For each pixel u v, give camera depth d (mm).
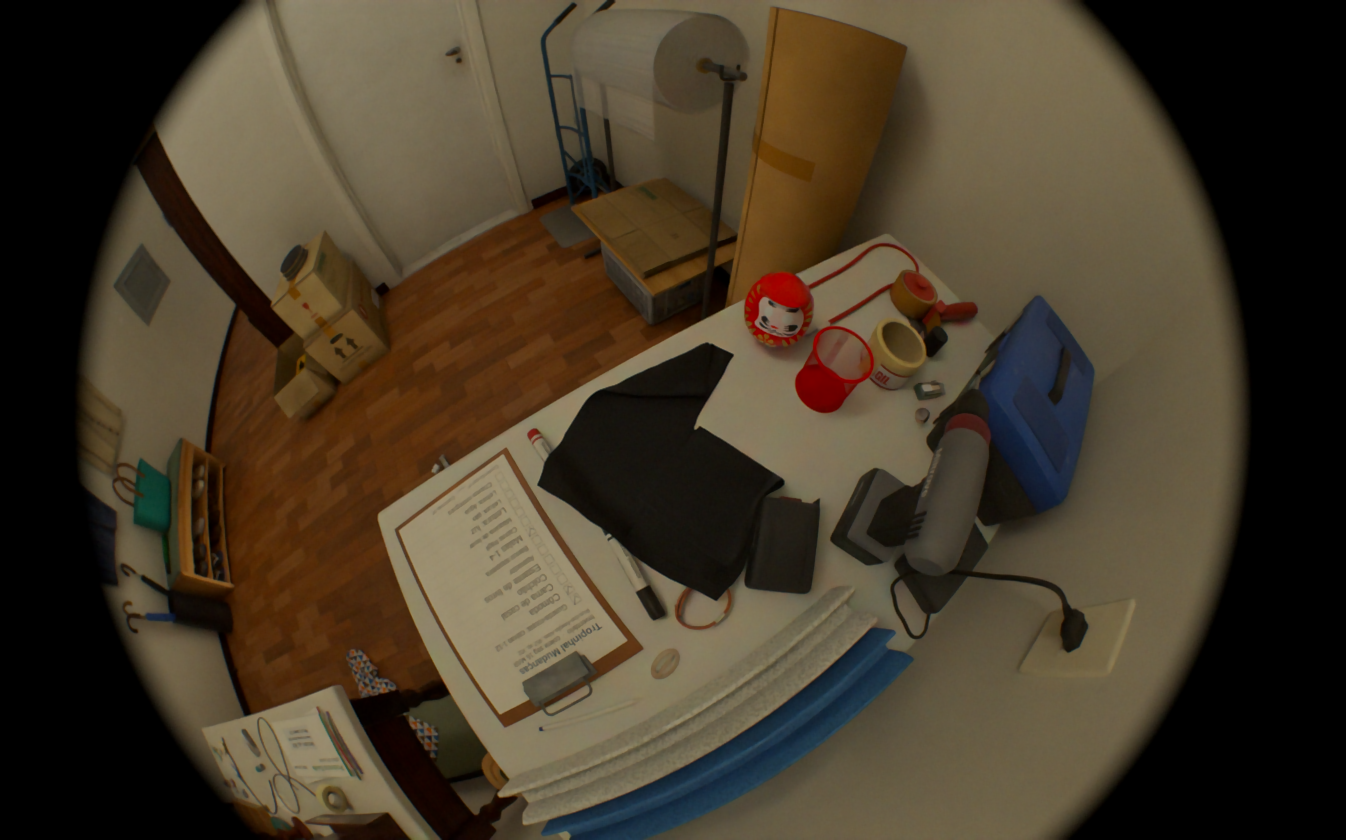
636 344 1467
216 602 727
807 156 567
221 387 1485
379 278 1599
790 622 397
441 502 460
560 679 356
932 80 389
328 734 223
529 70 1181
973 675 233
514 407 1355
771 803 247
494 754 309
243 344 1660
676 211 1302
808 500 464
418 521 446
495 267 1701
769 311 491
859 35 307
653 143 1396
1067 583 202
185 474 775
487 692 349
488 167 1616
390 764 271
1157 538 90
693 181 1352
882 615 390
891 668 314
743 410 521
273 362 1535
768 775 260
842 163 558
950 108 405
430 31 765
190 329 1127
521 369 1428
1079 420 309
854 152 532
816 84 427
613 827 249
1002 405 329
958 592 415
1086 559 194
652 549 439
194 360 1177
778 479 438
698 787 289
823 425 510
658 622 403
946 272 676
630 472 482
